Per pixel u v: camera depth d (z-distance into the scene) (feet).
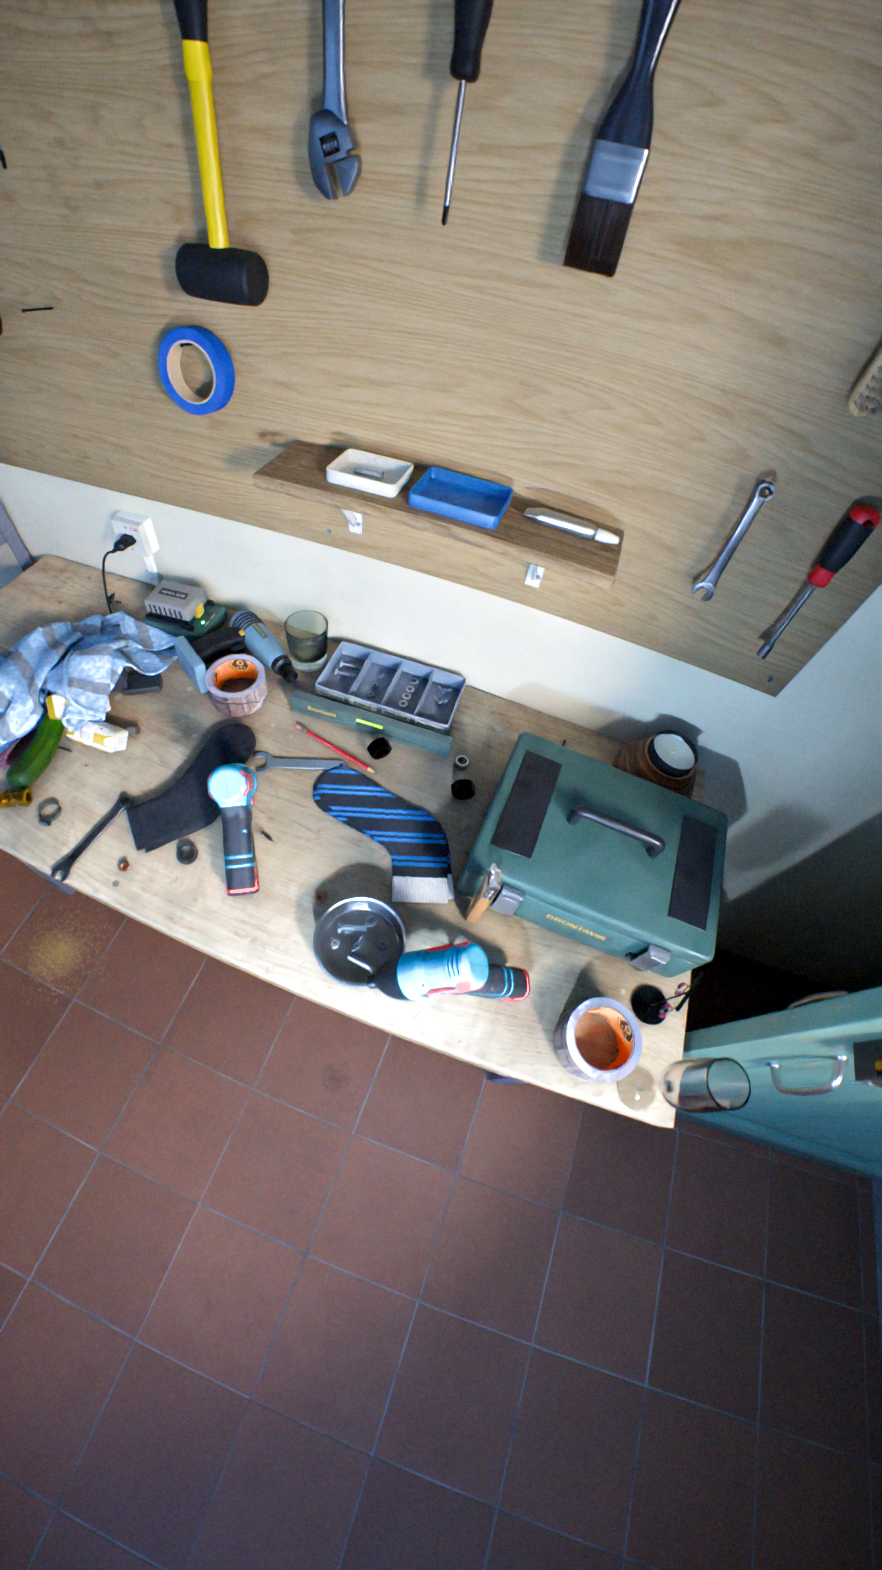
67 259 2.008
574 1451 3.180
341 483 2.158
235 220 1.731
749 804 3.365
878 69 1.016
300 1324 3.475
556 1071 2.213
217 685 3.159
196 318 2.070
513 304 1.697
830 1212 4.169
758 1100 2.979
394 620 3.232
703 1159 4.370
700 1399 3.389
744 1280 3.849
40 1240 3.549
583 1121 4.494
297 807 2.825
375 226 1.630
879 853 3.254
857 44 0.999
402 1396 3.289
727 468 1.873
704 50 1.091
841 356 1.474
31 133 1.663
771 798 3.245
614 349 1.703
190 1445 3.014
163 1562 2.683
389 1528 2.883
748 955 5.058
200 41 1.288
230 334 2.087
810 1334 3.651
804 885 3.829
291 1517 2.868
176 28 1.342
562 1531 2.935
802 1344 3.611
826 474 1.751
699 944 2.218
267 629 3.330
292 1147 4.160
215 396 2.191
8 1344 3.178
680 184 1.306
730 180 1.262
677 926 2.257
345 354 2.021
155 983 4.782
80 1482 2.839
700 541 2.139
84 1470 2.874
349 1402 3.242
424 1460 3.096
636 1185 4.219
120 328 2.200
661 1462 3.170
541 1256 3.870
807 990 5.238
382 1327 3.515
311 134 1.392
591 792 2.618
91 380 2.466
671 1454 3.198
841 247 1.283
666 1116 2.135
